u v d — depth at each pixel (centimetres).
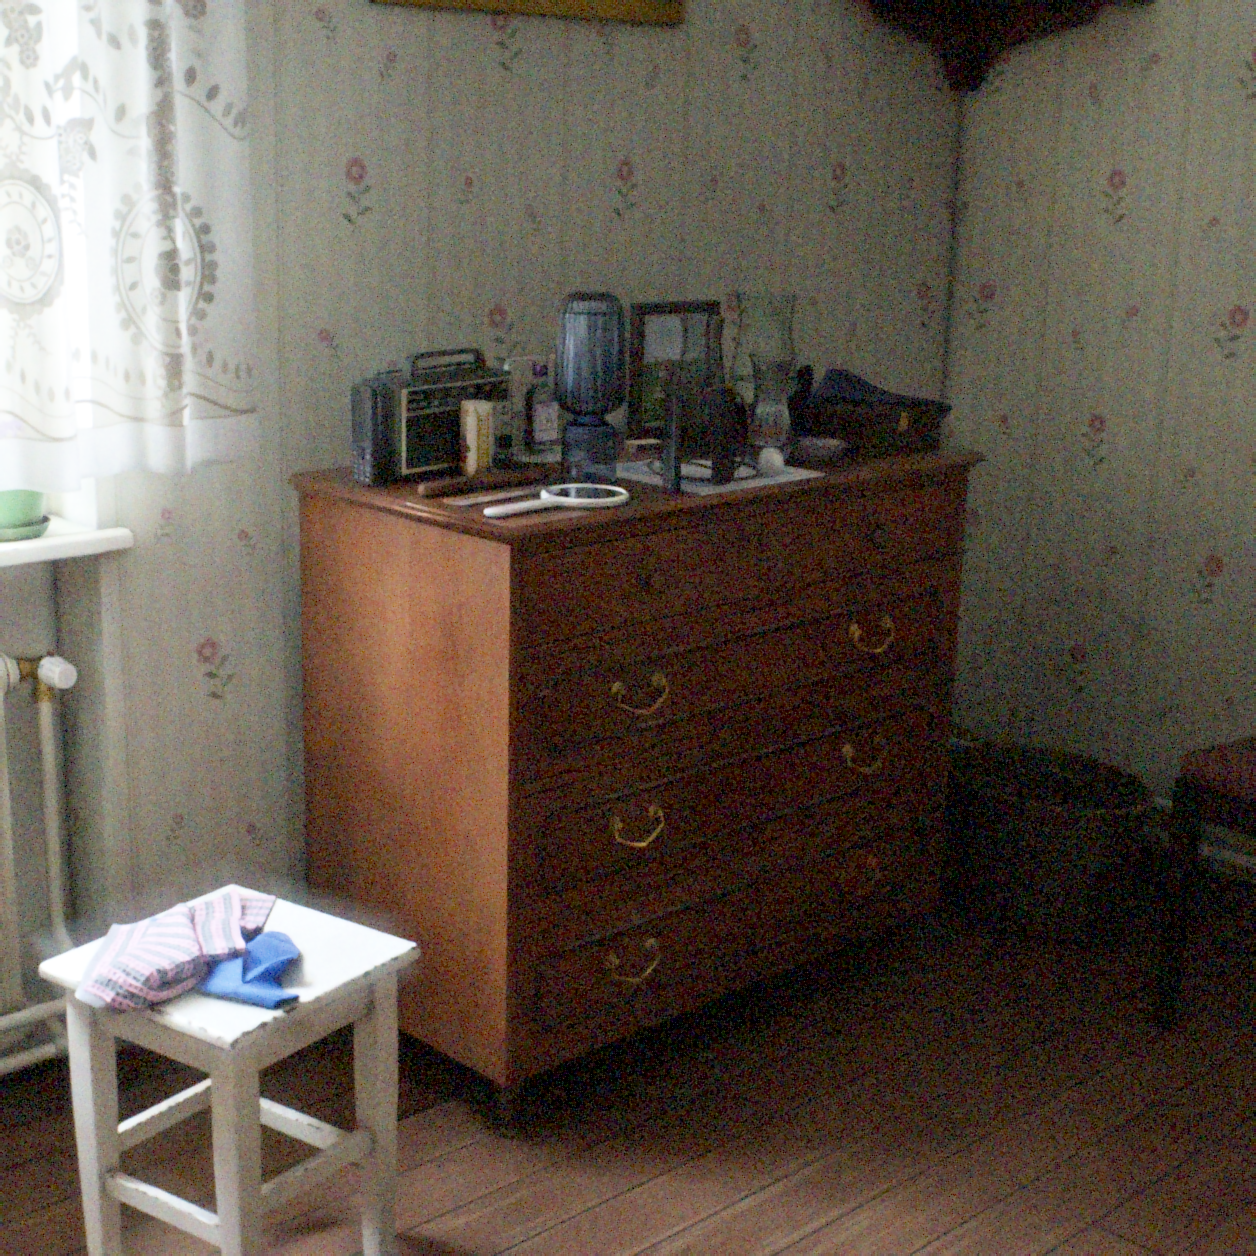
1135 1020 305.7
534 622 244.1
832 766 293.0
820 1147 265.5
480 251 293.1
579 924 261.1
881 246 358.5
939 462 293.8
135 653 265.3
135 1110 270.3
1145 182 341.4
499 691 244.7
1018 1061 291.4
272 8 259.7
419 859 263.0
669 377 304.8
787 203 338.4
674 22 309.1
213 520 269.8
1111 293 350.1
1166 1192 255.6
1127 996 314.3
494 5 283.4
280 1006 209.2
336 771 274.1
